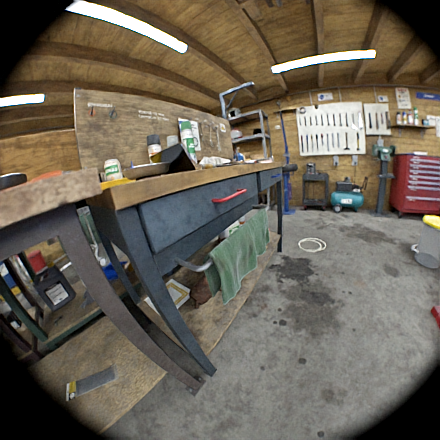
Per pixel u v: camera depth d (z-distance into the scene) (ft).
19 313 0.645
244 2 1.526
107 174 1.445
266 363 1.542
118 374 0.850
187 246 1.119
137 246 0.753
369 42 1.932
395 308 1.554
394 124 4.186
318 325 1.940
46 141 1.036
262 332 2.081
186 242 1.109
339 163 6.570
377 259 2.935
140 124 1.871
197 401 1.061
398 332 1.150
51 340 0.928
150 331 2.167
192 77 5.251
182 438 0.556
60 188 0.351
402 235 3.437
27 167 0.923
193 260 3.508
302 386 1.091
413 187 3.652
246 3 1.554
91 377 0.697
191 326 1.781
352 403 0.627
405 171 3.837
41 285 1.313
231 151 4.194
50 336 0.949
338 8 1.345
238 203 1.654
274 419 0.761
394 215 4.939
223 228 1.544
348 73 4.414
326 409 0.697
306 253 4.069
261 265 3.006
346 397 0.734
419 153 3.477
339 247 3.950
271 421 0.744
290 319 2.216
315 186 7.771
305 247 4.378
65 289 1.713
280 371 1.379
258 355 1.690
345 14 1.453
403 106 3.532
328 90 5.449
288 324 2.127
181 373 1.032
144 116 1.897
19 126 2.348
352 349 1.321
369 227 4.585
